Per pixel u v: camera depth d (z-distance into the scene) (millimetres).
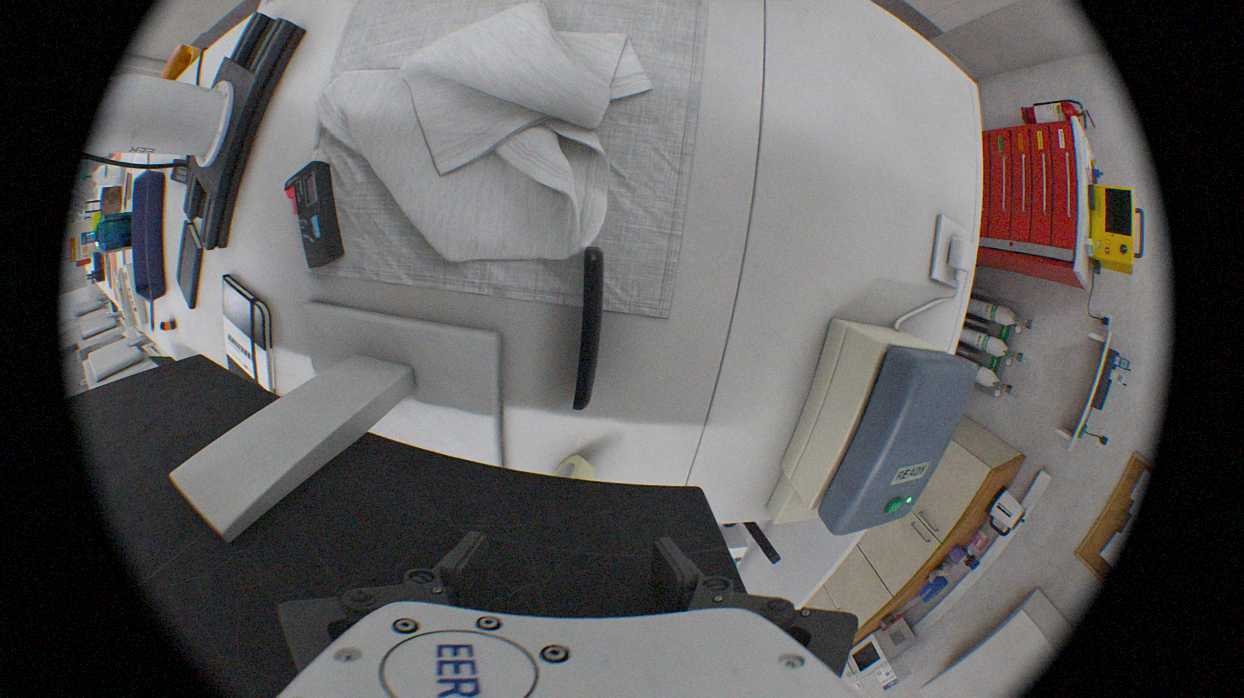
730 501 348
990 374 1037
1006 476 698
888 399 197
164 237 219
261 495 87
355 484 142
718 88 238
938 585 827
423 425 292
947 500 903
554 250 254
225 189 204
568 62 188
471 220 252
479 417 290
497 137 230
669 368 300
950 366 176
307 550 82
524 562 128
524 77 194
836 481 234
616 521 171
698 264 277
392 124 207
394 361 274
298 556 76
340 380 217
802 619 57
